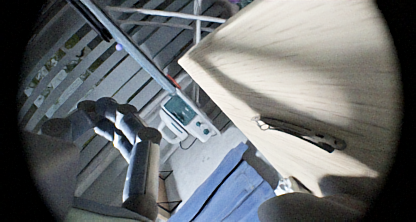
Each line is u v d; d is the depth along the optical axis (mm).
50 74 1047
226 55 100
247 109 150
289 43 57
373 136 56
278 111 106
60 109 1110
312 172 148
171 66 1347
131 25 1167
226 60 105
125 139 137
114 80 1202
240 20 67
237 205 598
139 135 115
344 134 71
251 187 625
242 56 87
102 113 132
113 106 132
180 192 1005
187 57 163
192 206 732
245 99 134
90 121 130
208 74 155
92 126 138
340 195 108
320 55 51
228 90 148
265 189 596
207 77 165
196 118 994
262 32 63
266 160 747
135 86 1240
